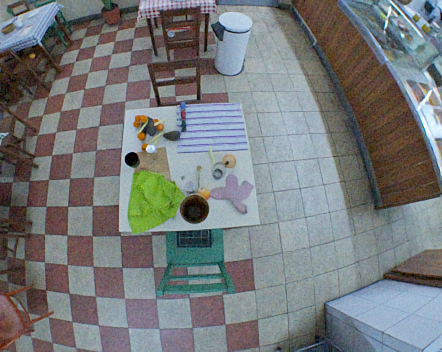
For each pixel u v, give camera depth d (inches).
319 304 58.35
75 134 82.51
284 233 68.38
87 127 83.58
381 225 67.39
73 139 81.68
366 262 62.53
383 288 51.75
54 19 90.02
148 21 77.07
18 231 67.16
